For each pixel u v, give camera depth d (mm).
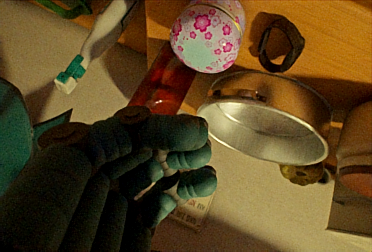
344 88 337
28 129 498
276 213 610
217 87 427
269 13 282
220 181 620
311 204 631
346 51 283
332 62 306
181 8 334
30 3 738
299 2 255
